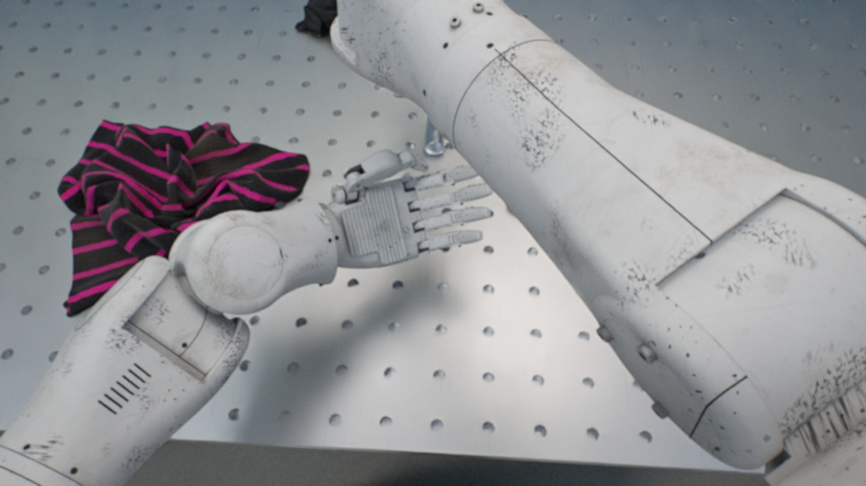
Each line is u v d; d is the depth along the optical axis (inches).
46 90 30.34
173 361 15.22
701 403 7.56
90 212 25.31
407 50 12.54
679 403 8.60
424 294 24.20
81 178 25.35
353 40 15.01
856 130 28.15
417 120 28.95
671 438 21.19
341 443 21.28
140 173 26.77
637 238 8.47
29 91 30.32
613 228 8.72
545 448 21.08
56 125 29.14
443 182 20.91
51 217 26.41
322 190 26.92
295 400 22.09
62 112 29.56
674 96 29.89
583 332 23.44
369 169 18.58
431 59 11.99
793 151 27.59
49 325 23.79
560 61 10.79
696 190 8.48
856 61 30.41
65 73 30.93
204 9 33.33
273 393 22.24
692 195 8.46
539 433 21.80
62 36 32.36
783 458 8.12
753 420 7.29
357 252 19.21
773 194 8.11
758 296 7.54
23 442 12.73
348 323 24.08
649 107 9.85
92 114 29.47
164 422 14.46
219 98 29.89
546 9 32.87
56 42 32.12
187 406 14.88
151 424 14.20
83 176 25.10
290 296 24.26
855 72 30.03
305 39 31.98
